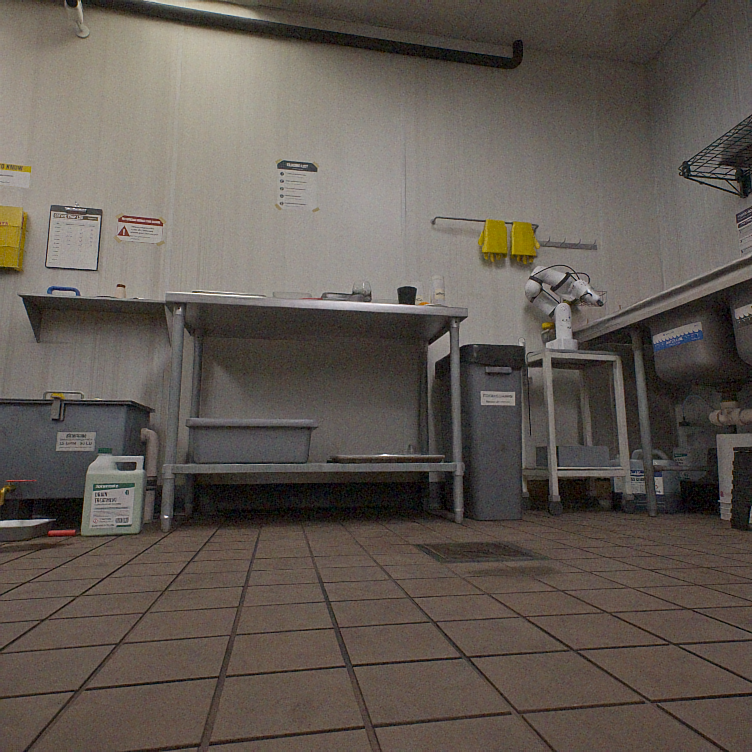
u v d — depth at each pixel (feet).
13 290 8.293
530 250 9.843
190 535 6.080
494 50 10.687
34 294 7.656
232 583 3.743
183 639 2.629
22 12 9.007
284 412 8.775
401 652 2.409
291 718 1.814
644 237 10.666
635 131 11.029
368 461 7.101
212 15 9.442
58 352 8.271
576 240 10.361
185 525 6.987
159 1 9.498
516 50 10.580
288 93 9.694
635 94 11.175
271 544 5.417
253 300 6.893
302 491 8.592
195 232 8.969
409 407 9.194
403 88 10.154
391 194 9.769
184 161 9.127
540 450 8.858
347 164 9.696
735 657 2.395
